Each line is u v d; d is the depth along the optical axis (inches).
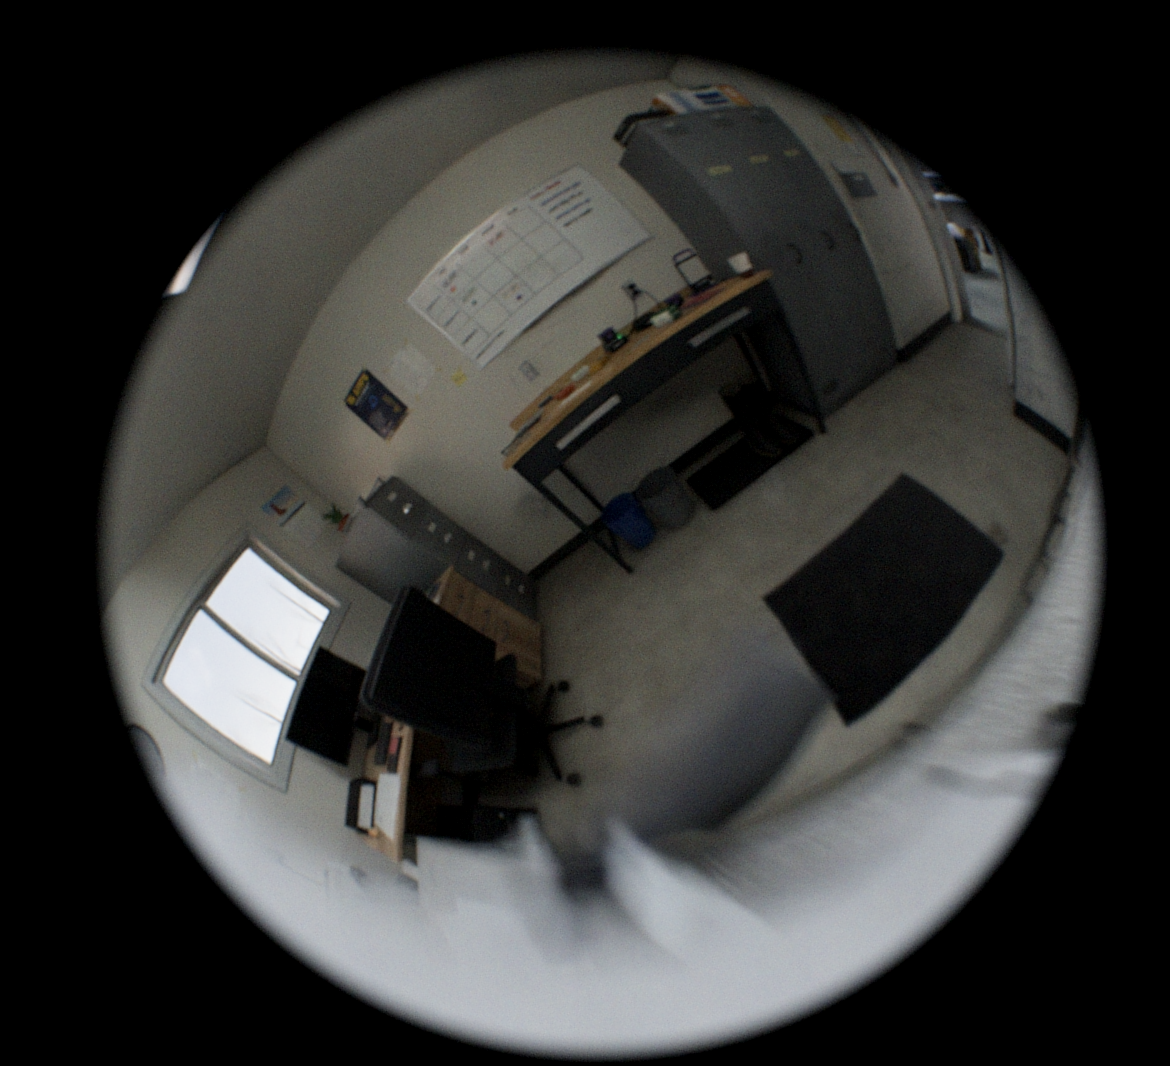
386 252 29.41
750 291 31.19
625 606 60.58
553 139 18.34
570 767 44.84
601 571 72.52
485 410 58.20
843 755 21.81
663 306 48.08
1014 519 13.18
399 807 22.38
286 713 29.54
